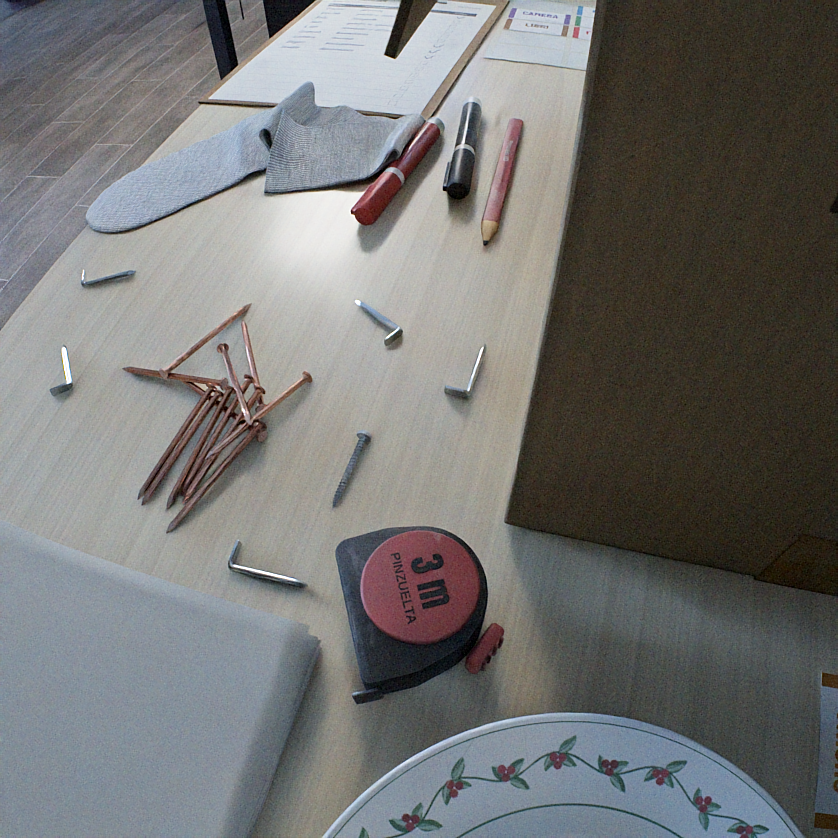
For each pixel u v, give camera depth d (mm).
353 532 300
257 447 327
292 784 241
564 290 172
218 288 394
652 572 285
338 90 526
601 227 151
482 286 386
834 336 155
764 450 203
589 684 259
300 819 233
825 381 169
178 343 369
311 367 355
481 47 581
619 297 168
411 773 205
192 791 226
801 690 251
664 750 205
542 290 383
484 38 594
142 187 459
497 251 404
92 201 1776
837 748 235
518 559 291
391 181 422
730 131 119
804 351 163
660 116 122
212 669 253
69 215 1745
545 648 268
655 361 184
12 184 1884
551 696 257
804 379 171
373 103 509
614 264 159
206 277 400
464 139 449
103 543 300
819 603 272
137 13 2737
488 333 365
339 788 240
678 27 105
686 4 100
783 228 134
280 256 408
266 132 461
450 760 207
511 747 209
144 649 257
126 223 434
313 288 390
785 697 250
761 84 108
